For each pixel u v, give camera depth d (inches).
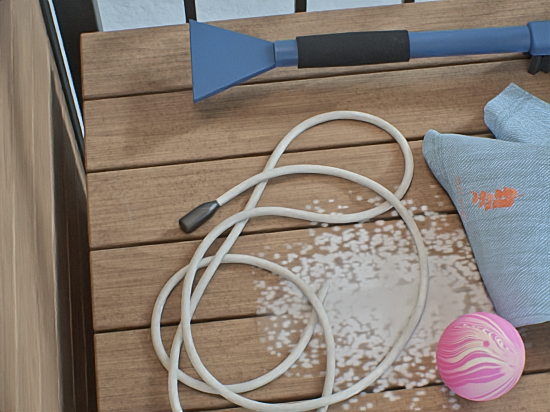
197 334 40.89
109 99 45.27
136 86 45.52
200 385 39.75
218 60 44.16
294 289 41.65
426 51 44.26
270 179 43.67
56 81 48.39
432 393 39.94
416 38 44.18
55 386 39.47
